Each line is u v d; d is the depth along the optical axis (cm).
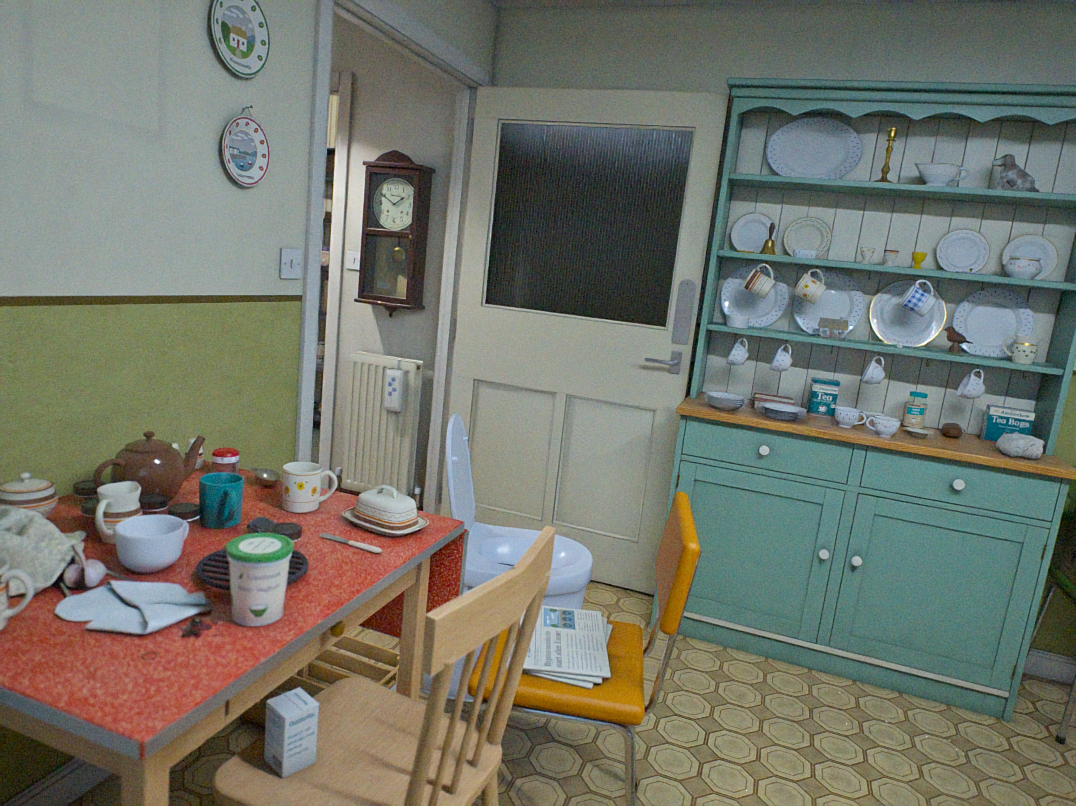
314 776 119.1
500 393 318.0
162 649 99.5
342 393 362.5
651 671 248.1
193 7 164.5
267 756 120.7
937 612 243.7
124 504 129.4
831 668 258.6
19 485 132.4
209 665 97.0
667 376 291.1
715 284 282.7
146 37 154.5
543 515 317.7
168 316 171.8
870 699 245.3
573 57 301.9
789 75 275.6
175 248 170.6
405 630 159.1
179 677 93.7
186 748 97.3
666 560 157.7
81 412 154.3
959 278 246.1
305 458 228.9
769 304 283.8
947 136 258.4
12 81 130.6
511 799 181.9
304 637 108.3
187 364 179.7
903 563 245.2
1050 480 226.8
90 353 154.1
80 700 87.1
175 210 168.8
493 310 312.4
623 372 297.0
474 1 288.5
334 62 339.1
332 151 494.4
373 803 114.7
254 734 195.3
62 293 146.0
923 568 243.3
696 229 279.7
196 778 177.4
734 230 284.2
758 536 260.3
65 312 147.3
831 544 251.5
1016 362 247.5
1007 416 253.0
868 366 266.2
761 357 289.9
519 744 203.0
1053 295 254.2
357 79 336.3
